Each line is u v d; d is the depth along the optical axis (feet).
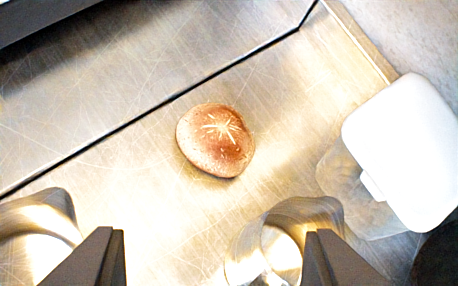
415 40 1.732
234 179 1.761
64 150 1.649
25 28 1.651
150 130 1.748
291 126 1.891
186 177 1.721
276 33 2.025
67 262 0.294
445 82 1.714
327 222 1.528
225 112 1.754
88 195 1.617
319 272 0.302
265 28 2.021
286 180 1.809
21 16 1.585
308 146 1.880
